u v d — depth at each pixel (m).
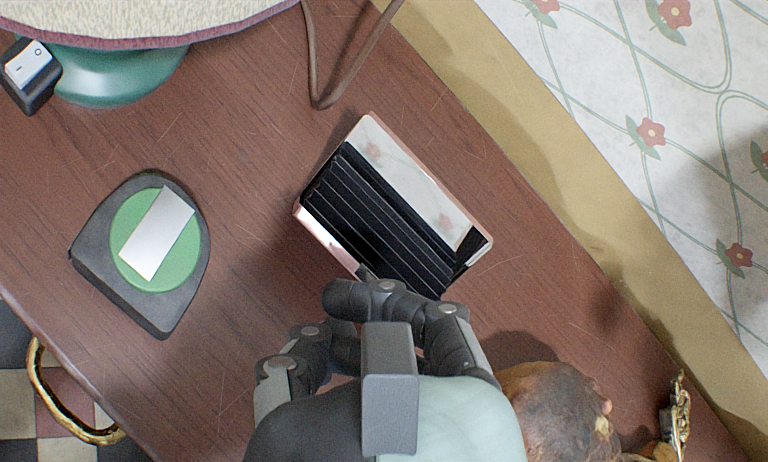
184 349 0.394
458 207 0.414
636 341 0.546
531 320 0.504
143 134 0.411
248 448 0.196
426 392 0.187
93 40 0.211
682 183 0.450
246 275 0.421
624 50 0.411
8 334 1.052
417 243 0.442
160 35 0.223
